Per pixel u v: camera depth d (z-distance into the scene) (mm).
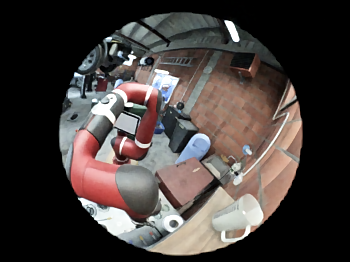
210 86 2324
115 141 498
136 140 496
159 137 2937
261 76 1250
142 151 530
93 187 67
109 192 79
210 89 2337
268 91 1217
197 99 2666
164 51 3808
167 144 2830
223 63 1904
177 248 90
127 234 208
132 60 6420
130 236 205
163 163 2119
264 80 1221
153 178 132
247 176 614
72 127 1137
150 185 115
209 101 2400
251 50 1163
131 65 6768
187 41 2800
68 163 55
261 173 408
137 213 103
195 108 2740
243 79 1621
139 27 2254
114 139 505
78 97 2028
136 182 104
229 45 1561
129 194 89
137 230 261
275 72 926
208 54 2163
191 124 2464
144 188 105
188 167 1105
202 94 2534
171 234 128
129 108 492
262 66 1136
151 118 420
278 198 123
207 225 175
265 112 1368
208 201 267
